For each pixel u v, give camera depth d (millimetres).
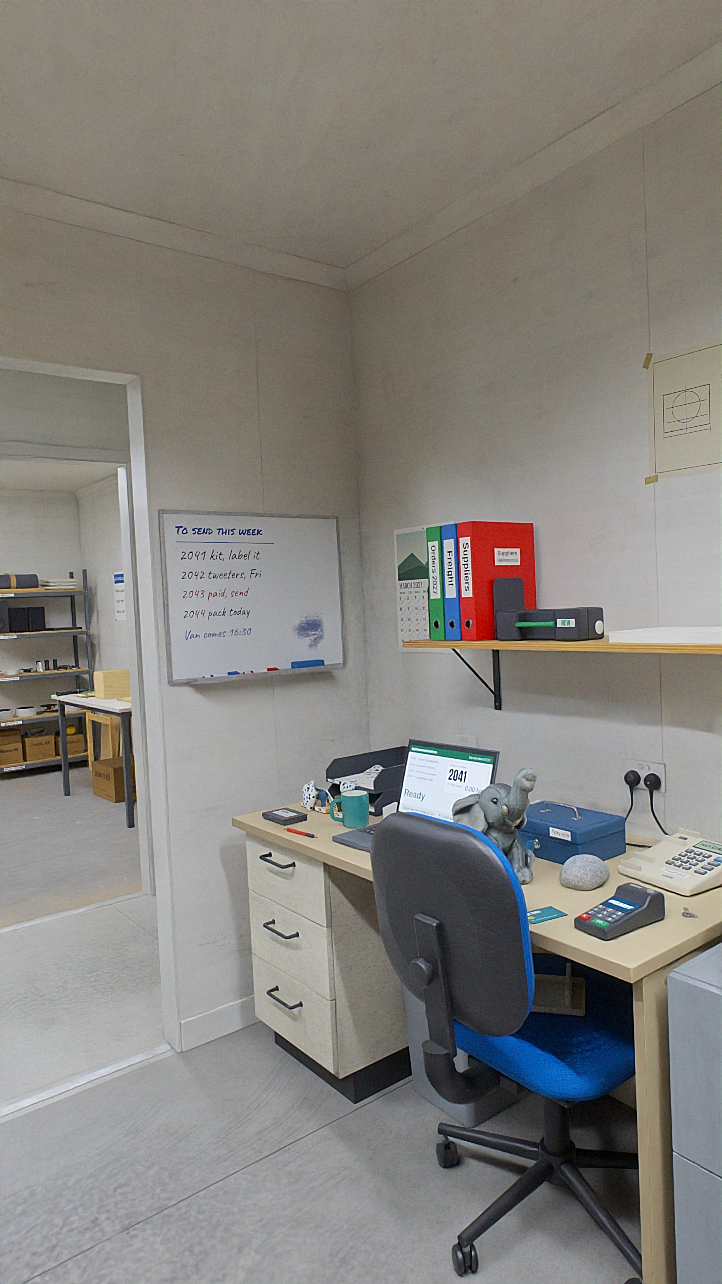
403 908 1642
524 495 2333
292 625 2768
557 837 1896
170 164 2135
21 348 2241
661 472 1984
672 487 1965
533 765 2368
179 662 2516
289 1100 2257
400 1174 1944
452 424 2546
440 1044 1593
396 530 2783
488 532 2166
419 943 1592
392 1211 1827
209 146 2060
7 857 4696
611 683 2138
